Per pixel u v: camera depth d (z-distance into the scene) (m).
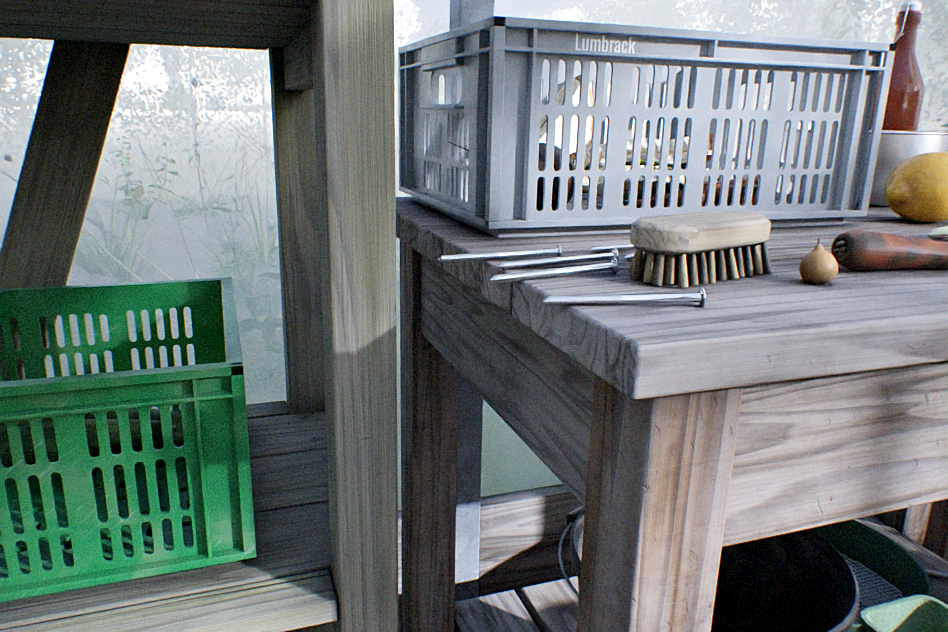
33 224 0.749
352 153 0.441
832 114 0.664
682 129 0.615
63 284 0.774
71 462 0.500
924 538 1.314
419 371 0.847
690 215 0.463
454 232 0.614
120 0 0.437
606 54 0.564
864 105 0.673
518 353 0.555
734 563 0.835
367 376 0.483
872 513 0.464
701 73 0.607
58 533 0.510
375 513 0.513
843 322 0.362
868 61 0.661
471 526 1.155
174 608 0.513
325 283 0.474
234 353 0.539
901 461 0.460
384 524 0.518
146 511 0.613
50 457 0.652
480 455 1.125
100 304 0.738
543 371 0.513
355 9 0.419
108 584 0.537
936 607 0.810
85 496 0.510
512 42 0.546
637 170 0.611
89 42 0.723
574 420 0.472
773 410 0.411
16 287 0.759
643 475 0.380
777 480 0.427
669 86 0.600
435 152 0.723
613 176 0.605
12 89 12.216
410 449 0.879
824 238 0.624
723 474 0.397
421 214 0.720
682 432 0.379
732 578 0.838
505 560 1.207
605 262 0.500
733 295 0.414
